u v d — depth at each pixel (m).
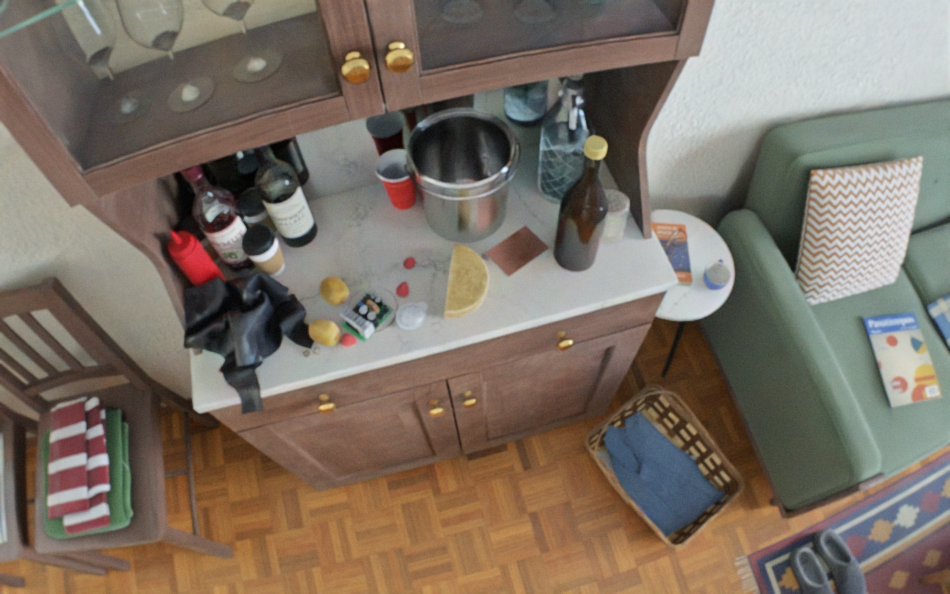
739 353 1.611
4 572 1.590
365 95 0.693
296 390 1.046
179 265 0.965
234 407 1.038
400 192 1.120
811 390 1.305
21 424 1.442
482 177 1.197
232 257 1.064
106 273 1.214
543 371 1.317
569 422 1.761
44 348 1.369
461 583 1.635
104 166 0.650
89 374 1.364
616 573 1.634
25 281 1.134
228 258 1.067
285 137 0.711
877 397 1.426
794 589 1.565
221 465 1.810
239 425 1.116
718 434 1.826
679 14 0.706
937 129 1.385
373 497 1.763
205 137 0.668
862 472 1.183
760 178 1.476
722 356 1.720
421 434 1.485
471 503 1.750
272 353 1.015
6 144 0.830
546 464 1.803
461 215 1.051
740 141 1.468
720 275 1.440
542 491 1.763
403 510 1.743
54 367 1.326
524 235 1.142
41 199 0.966
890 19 1.159
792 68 1.256
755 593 1.576
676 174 1.528
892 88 1.411
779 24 1.119
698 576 1.615
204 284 1.016
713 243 1.509
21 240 1.030
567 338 1.183
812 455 1.334
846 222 1.349
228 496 1.761
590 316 1.121
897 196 1.335
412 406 1.296
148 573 1.630
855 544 1.613
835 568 1.548
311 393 1.075
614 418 1.775
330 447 1.373
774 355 1.430
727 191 1.673
